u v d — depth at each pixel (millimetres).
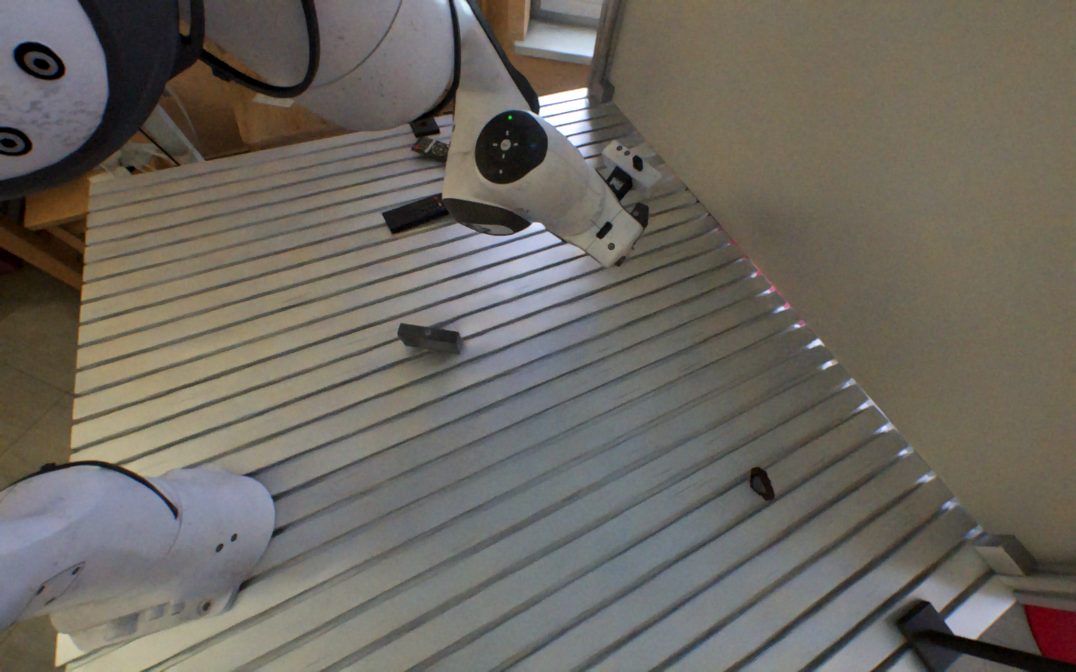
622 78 953
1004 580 537
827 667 477
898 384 612
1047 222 417
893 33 476
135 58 99
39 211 1105
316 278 683
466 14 279
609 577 502
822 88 567
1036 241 428
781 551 535
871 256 584
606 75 990
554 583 494
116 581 322
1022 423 492
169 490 377
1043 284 435
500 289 702
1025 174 419
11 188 97
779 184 678
